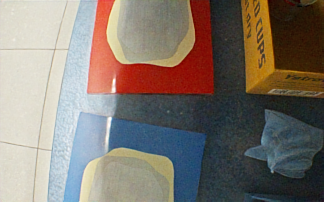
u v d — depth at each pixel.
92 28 0.462
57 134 0.425
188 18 0.440
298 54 0.429
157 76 0.422
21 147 0.646
